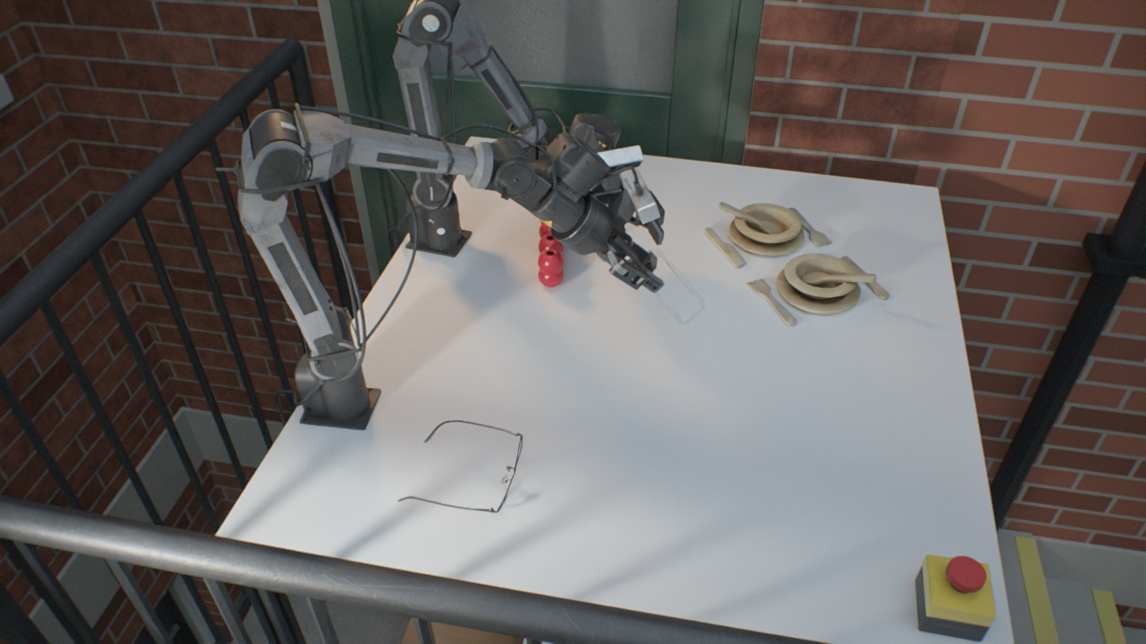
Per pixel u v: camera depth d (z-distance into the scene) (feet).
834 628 3.162
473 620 2.670
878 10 5.172
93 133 6.965
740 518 3.538
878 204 5.296
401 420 3.957
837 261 4.664
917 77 5.384
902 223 5.140
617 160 4.232
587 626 2.614
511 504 3.597
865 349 4.305
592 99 6.243
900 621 3.181
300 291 3.443
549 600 2.678
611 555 3.407
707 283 4.711
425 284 4.715
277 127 3.066
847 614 3.205
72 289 7.315
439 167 3.329
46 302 4.011
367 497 3.627
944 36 5.191
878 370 4.191
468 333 4.409
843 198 5.348
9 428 6.811
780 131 5.800
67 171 7.083
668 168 5.624
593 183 3.605
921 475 3.700
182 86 6.504
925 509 3.564
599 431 3.902
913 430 3.895
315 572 2.753
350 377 3.790
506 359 4.262
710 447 3.827
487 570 3.358
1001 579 3.310
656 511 3.567
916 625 3.168
